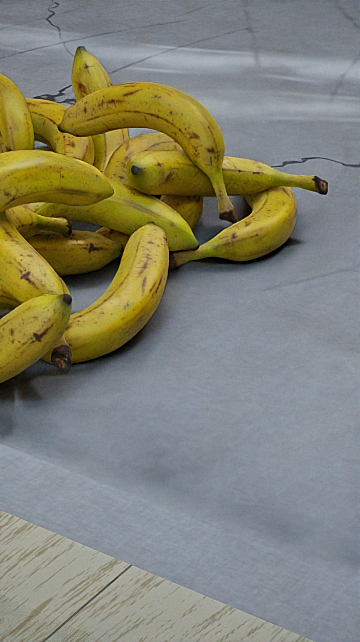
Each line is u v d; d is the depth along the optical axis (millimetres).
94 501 842
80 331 974
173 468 873
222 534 812
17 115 1199
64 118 1185
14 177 960
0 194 955
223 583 772
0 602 758
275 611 751
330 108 1468
